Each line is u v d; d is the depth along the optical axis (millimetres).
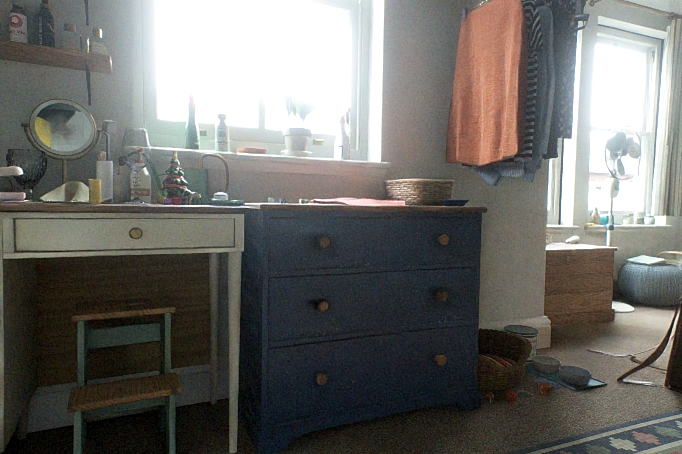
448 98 2173
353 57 2115
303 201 1433
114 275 1581
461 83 1965
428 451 1421
